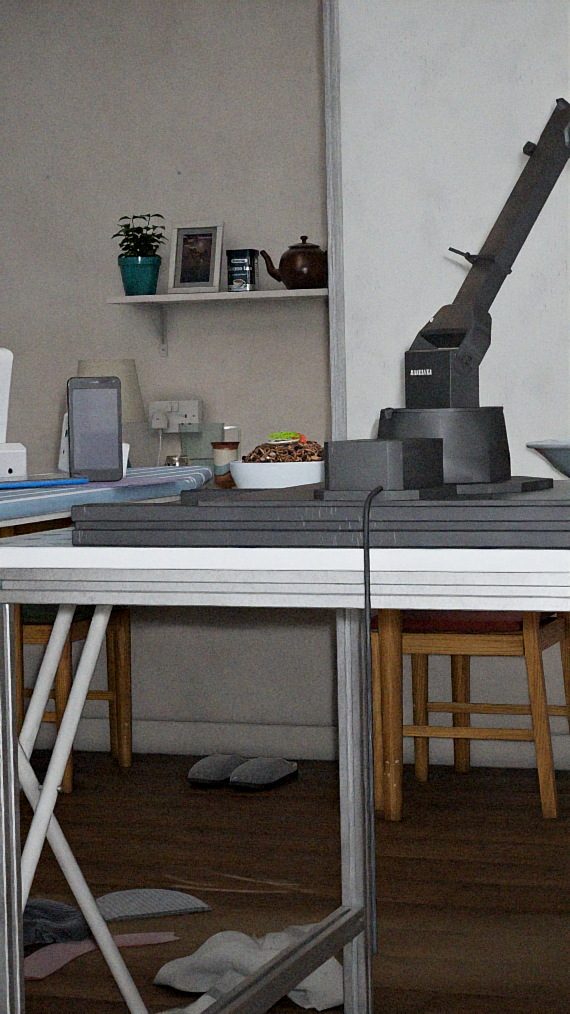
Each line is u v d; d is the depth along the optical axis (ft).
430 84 10.486
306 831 15.952
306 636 18.964
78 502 8.293
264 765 17.689
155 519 6.746
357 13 10.579
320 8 18.567
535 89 10.299
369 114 10.589
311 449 8.618
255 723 19.176
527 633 16.213
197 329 19.130
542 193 7.017
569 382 10.334
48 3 19.418
